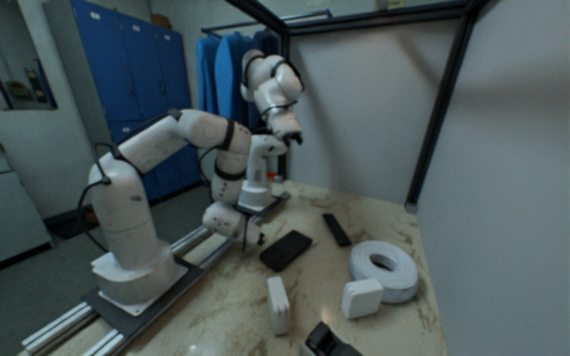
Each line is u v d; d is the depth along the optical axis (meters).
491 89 0.437
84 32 1.499
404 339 0.403
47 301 1.199
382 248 0.577
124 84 1.785
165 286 0.442
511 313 0.258
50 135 1.746
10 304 1.175
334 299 0.480
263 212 0.772
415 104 0.801
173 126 0.470
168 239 1.755
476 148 0.448
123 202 0.352
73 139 1.882
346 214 0.847
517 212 0.285
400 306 0.469
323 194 1.023
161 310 0.430
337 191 1.064
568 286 0.198
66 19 1.497
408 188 0.914
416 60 0.755
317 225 0.765
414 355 0.378
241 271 0.549
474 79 0.543
